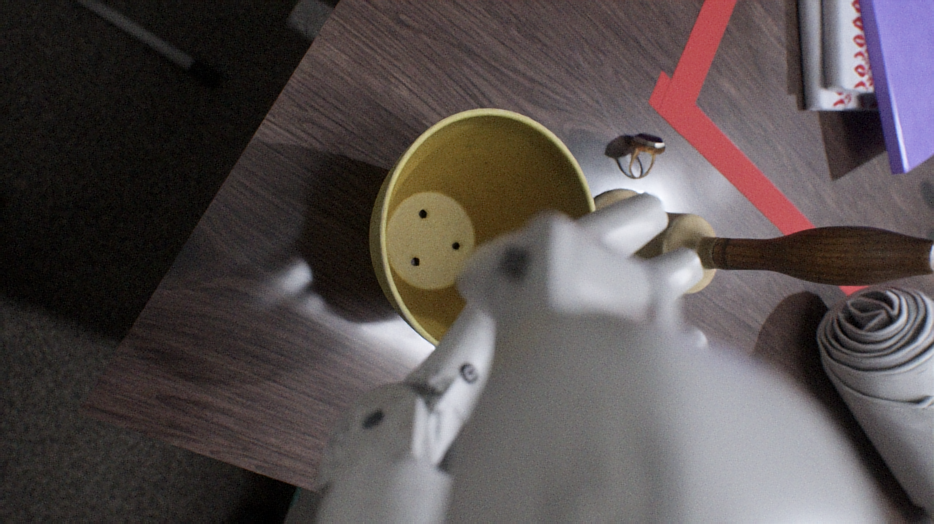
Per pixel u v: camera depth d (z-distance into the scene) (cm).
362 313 25.3
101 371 87.6
